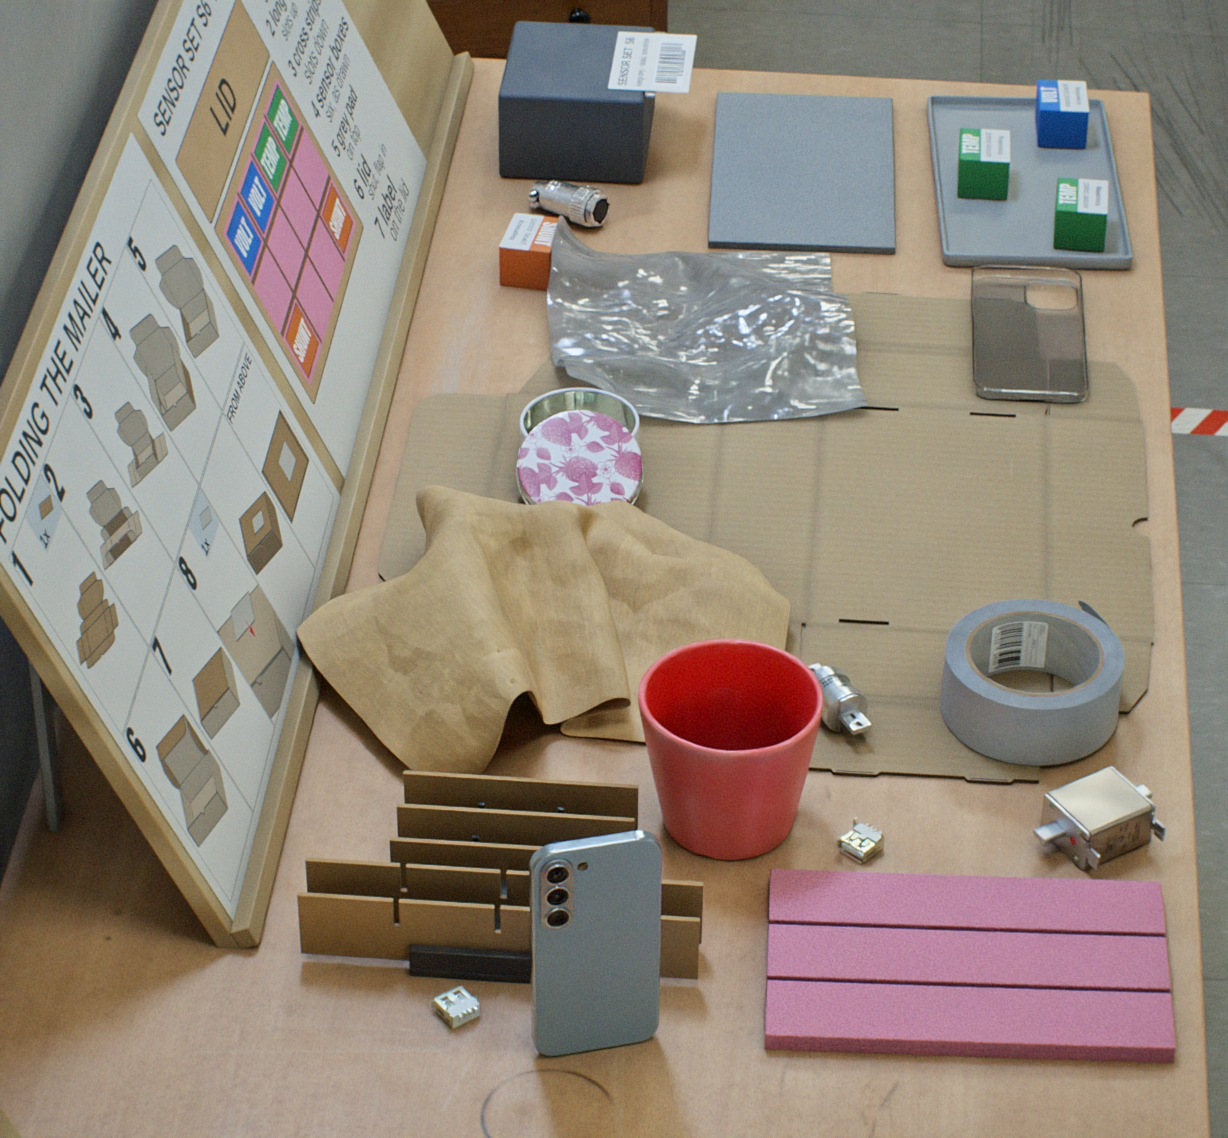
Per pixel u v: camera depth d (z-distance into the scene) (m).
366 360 2.531
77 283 2.126
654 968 1.989
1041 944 2.071
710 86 2.889
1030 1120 1.974
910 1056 2.014
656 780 2.136
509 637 2.185
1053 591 2.354
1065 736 2.200
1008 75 4.665
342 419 2.459
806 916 2.089
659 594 2.299
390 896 2.078
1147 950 2.067
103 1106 1.977
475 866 2.098
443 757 2.181
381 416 2.496
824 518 2.416
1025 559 2.381
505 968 2.054
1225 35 4.762
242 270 2.367
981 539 2.399
